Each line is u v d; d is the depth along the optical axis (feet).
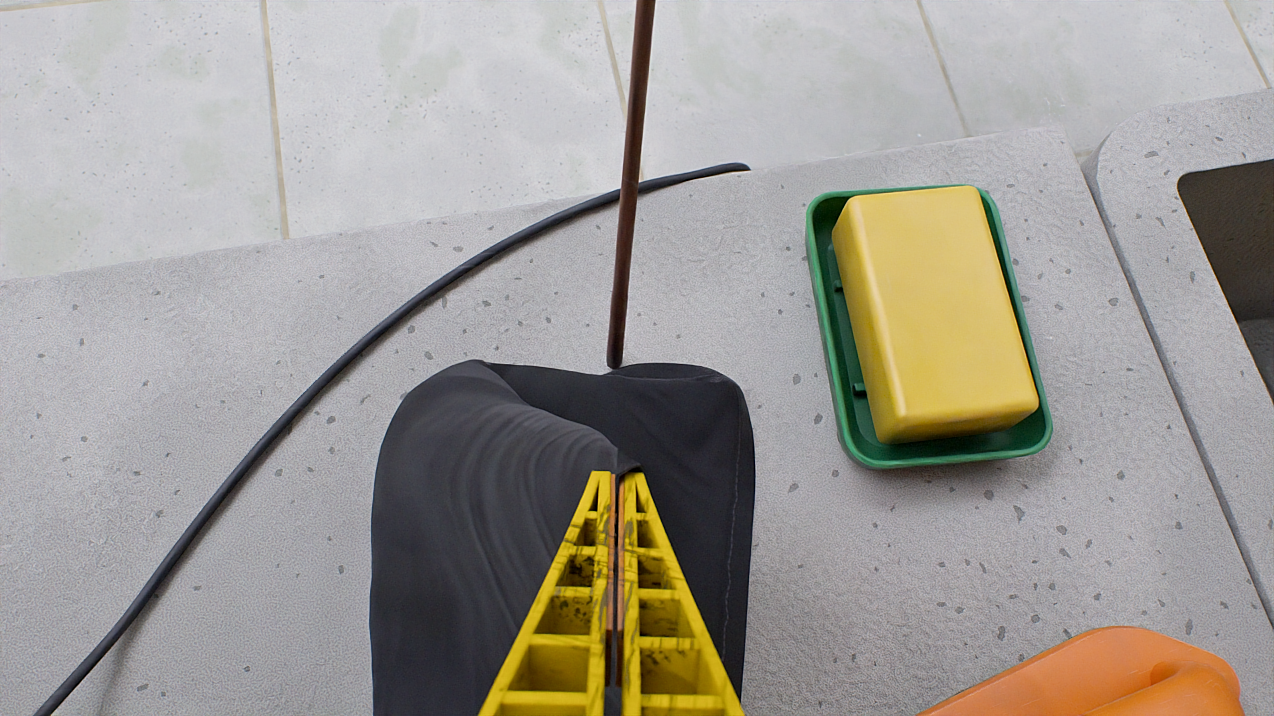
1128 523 1.357
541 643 0.483
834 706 1.247
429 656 1.151
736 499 1.327
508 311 1.410
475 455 0.980
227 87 4.558
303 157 4.454
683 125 4.644
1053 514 1.354
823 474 1.354
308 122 4.520
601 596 0.525
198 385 1.343
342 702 1.212
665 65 4.759
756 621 1.278
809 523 1.328
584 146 4.569
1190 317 1.477
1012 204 1.528
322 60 4.643
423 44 4.712
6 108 4.445
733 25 4.869
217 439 1.318
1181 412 1.443
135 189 4.343
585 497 0.636
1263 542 1.359
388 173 4.453
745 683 1.249
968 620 1.296
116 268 1.397
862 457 1.284
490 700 0.439
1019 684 1.156
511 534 0.906
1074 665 1.168
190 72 4.574
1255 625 1.318
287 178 4.411
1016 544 1.336
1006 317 1.293
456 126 4.563
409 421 1.202
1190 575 1.336
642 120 0.822
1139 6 5.071
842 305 1.433
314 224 4.339
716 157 4.593
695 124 4.650
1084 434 1.399
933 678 1.267
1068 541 1.342
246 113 4.516
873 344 1.301
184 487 1.293
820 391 1.397
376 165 4.463
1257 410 1.429
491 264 1.435
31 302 1.370
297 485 1.303
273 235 4.307
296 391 1.348
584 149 4.563
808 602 1.291
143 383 1.339
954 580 1.313
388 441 1.225
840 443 1.349
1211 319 1.478
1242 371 1.450
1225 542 1.356
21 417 1.312
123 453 1.304
